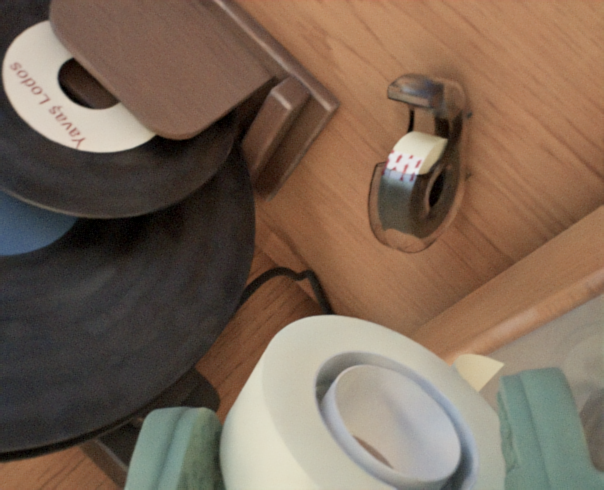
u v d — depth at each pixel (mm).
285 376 130
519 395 118
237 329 571
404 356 153
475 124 403
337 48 430
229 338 565
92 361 383
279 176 514
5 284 383
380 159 463
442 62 392
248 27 449
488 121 397
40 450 383
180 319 412
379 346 151
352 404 150
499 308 367
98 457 472
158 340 402
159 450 123
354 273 550
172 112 414
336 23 419
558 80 358
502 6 353
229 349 561
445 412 144
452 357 374
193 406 485
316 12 423
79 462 485
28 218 403
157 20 438
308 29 434
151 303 410
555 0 336
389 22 397
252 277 596
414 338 494
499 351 341
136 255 419
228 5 450
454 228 460
